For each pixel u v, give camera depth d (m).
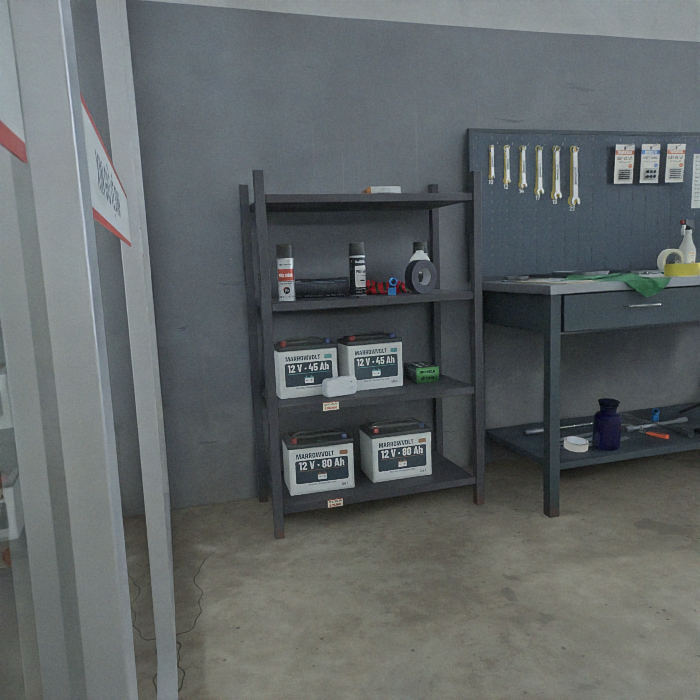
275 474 2.251
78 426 0.315
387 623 1.733
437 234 2.734
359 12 2.578
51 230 0.300
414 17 2.650
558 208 2.905
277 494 2.263
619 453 2.494
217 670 1.565
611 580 1.917
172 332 2.512
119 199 1.030
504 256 2.852
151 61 2.367
